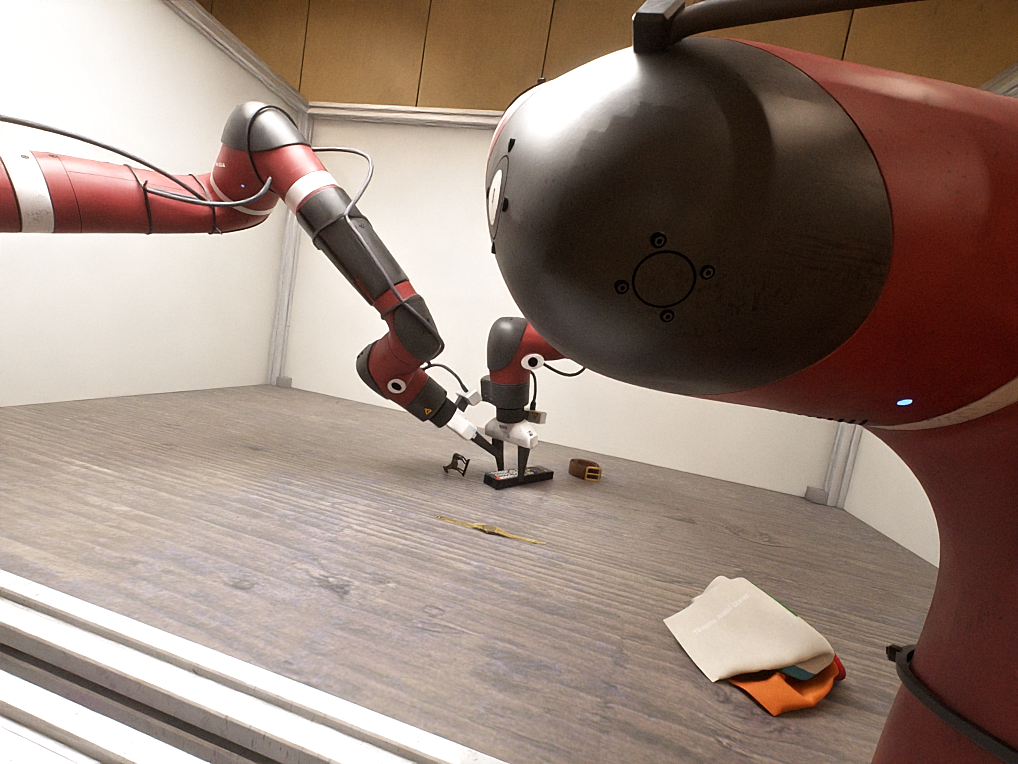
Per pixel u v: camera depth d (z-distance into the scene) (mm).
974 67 1199
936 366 139
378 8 1563
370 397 1519
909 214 116
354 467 862
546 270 137
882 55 1243
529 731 340
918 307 126
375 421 1276
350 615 437
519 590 530
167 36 1049
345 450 960
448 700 356
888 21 1236
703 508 973
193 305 1239
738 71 117
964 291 125
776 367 138
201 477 700
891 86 124
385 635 417
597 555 658
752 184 110
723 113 112
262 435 968
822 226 113
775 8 107
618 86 125
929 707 152
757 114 111
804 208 111
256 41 1676
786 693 406
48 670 308
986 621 148
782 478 1236
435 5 1517
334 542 570
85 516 536
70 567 440
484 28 1484
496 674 392
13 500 545
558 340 159
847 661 500
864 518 1080
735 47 125
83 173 585
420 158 1436
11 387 885
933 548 866
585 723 356
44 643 304
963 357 136
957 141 120
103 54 934
